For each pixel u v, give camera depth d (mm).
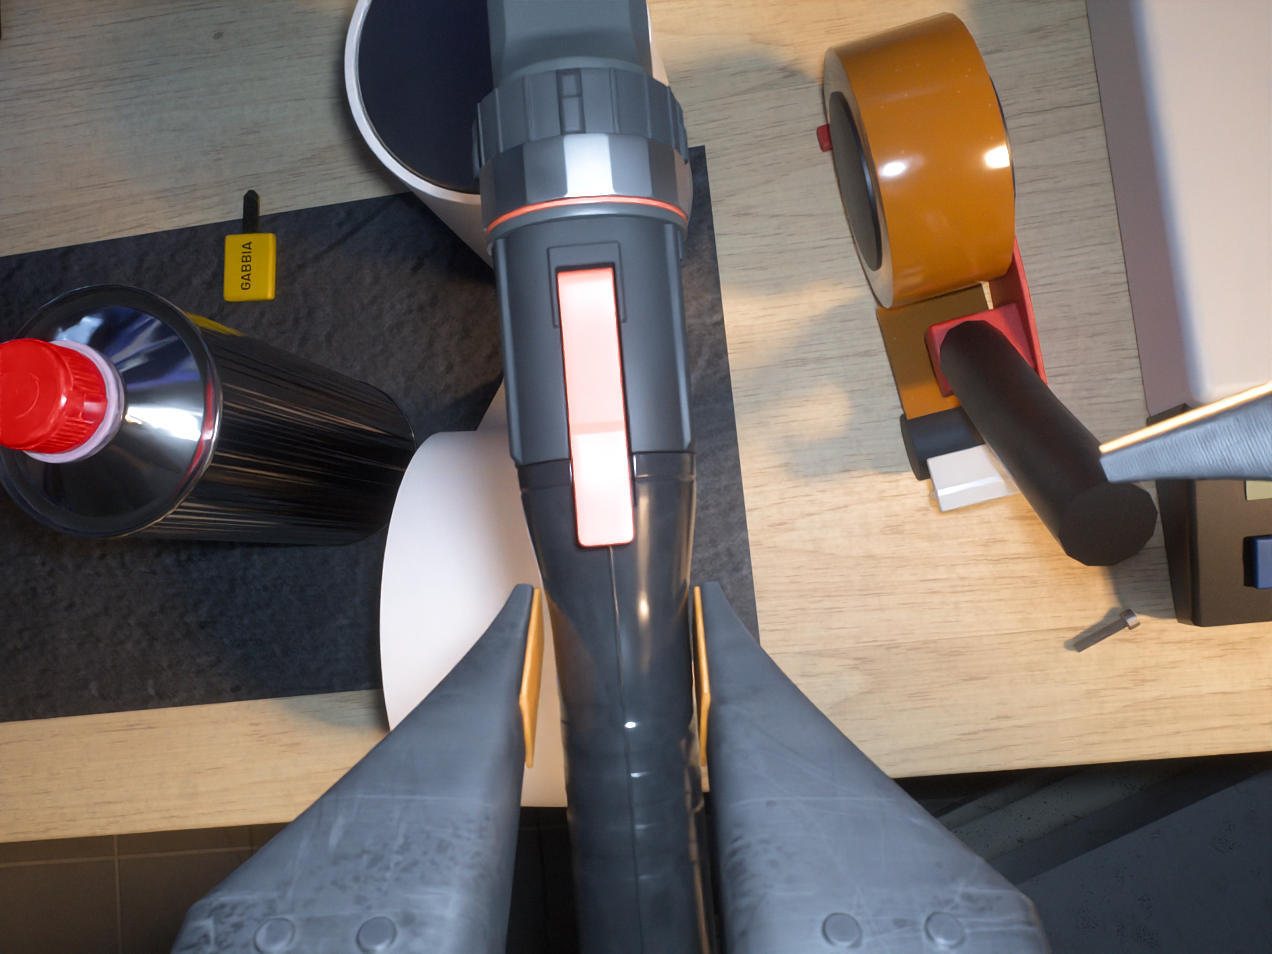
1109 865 1006
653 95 176
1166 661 474
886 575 496
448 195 377
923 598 492
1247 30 422
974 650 487
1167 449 119
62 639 554
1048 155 501
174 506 348
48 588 558
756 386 512
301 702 533
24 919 1509
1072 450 332
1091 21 485
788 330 512
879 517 498
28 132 585
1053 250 497
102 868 1498
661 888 170
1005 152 383
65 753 550
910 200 390
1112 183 495
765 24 527
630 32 181
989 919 127
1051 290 495
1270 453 112
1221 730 469
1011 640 485
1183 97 424
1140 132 440
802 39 524
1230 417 115
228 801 535
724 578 505
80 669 551
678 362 176
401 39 384
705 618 179
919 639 491
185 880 1478
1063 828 1102
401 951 124
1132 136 450
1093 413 488
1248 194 417
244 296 549
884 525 498
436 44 382
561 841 1405
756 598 504
